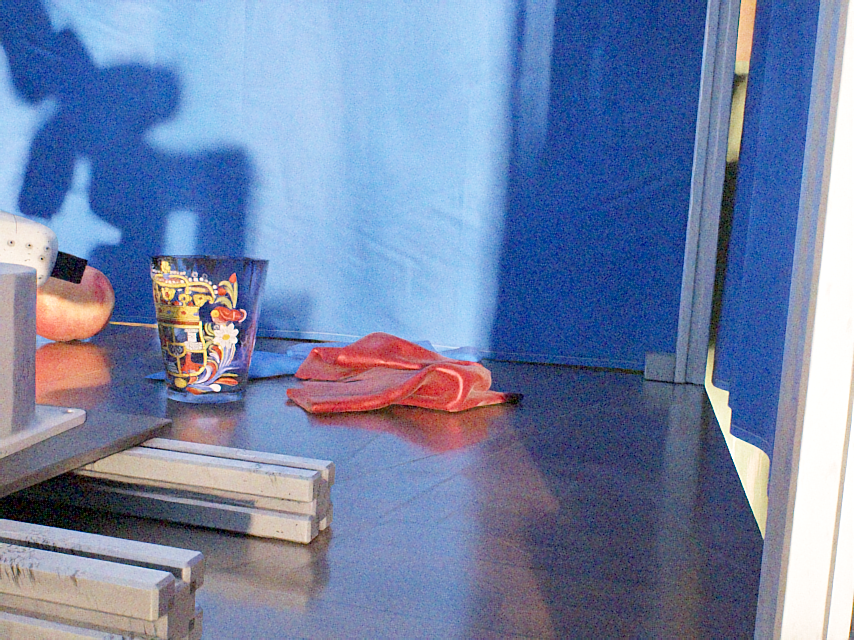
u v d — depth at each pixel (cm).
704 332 85.3
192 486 38.3
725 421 101.3
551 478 49.6
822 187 18.7
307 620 30.1
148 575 25.8
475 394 69.1
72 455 35.8
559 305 94.2
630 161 91.5
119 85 104.7
